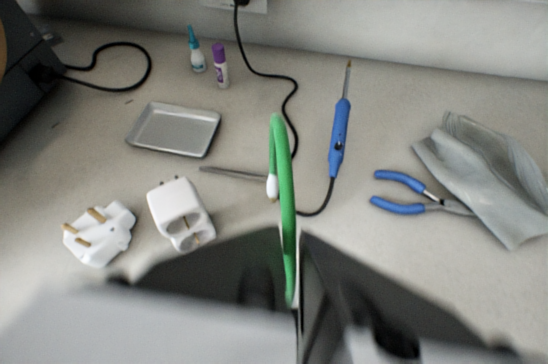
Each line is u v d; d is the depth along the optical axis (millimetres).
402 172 413
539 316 314
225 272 64
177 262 65
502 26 457
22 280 337
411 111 477
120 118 473
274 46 574
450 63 526
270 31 552
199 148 437
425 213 379
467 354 51
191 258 68
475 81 515
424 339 53
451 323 61
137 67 542
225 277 62
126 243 352
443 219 374
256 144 442
